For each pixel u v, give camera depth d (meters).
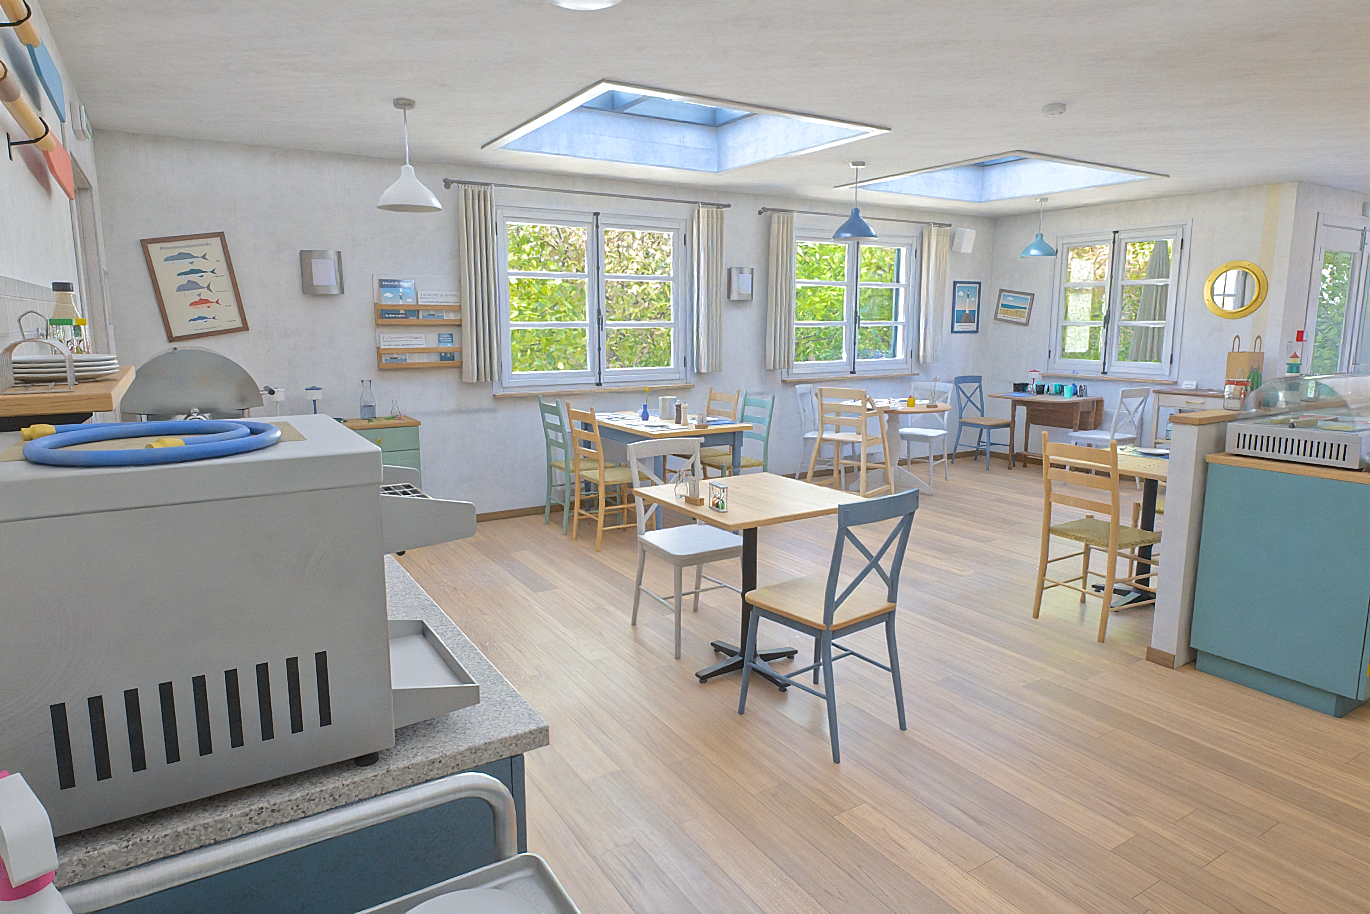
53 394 1.073
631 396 6.312
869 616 2.731
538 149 4.951
